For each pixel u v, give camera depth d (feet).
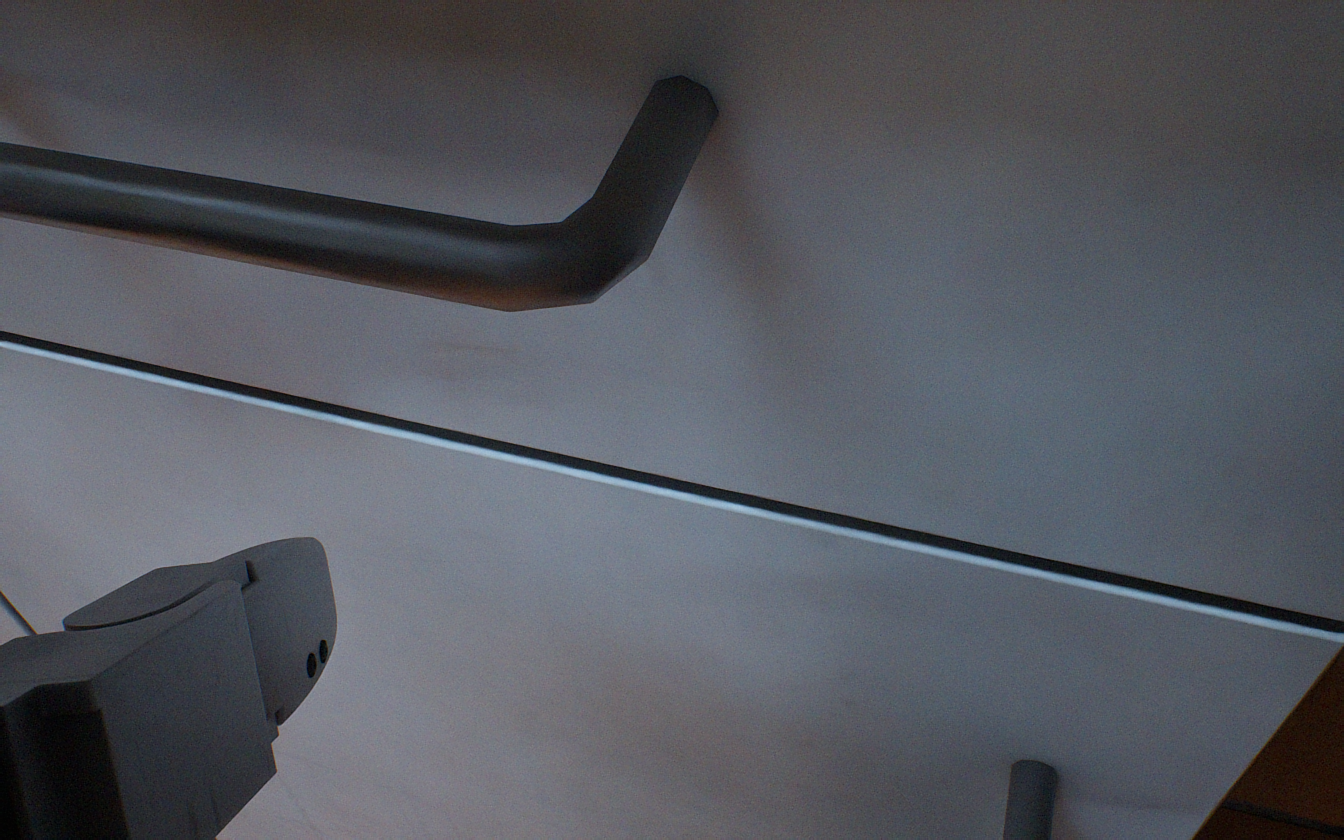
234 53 0.557
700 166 0.524
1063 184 0.474
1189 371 0.525
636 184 0.444
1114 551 0.632
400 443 0.767
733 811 1.056
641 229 0.437
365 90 0.550
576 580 0.830
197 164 0.624
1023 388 0.564
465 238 0.425
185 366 0.779
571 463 0.736
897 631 0.755
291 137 0.588
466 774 1.194
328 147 0.585
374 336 0.690
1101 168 0.463
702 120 0.485
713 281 0.574
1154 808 0.827
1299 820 2.752
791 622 0.785
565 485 0.745
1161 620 0.664
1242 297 0.487
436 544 0.853
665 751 1.002
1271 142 0.432
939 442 0.610
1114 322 0.518
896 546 0.689
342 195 0.608
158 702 0.408
